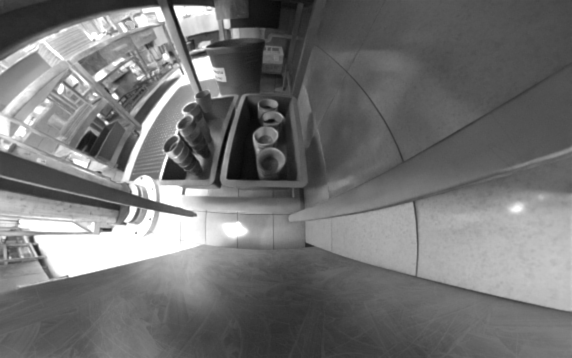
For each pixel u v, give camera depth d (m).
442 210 0.069
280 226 0.672
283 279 0.195
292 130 0.494
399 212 0.144
